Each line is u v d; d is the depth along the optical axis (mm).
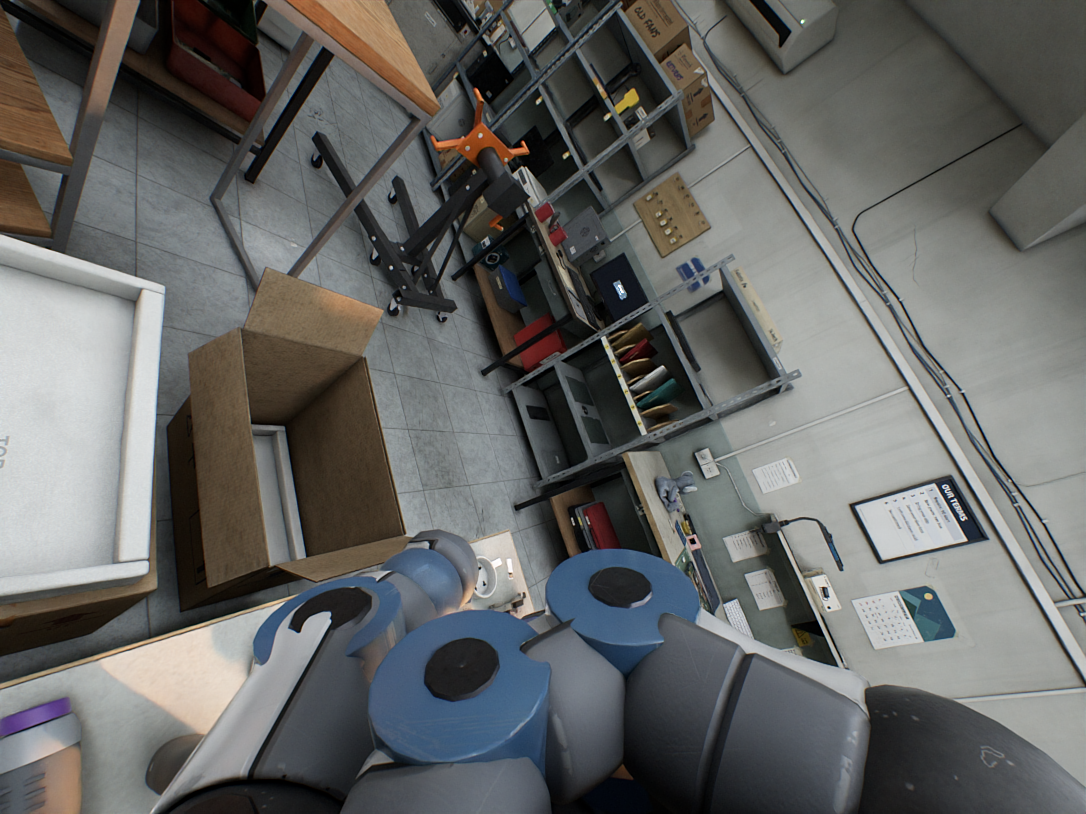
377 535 906
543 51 3049
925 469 1718
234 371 705
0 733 214
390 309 1891
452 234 2944
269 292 731
